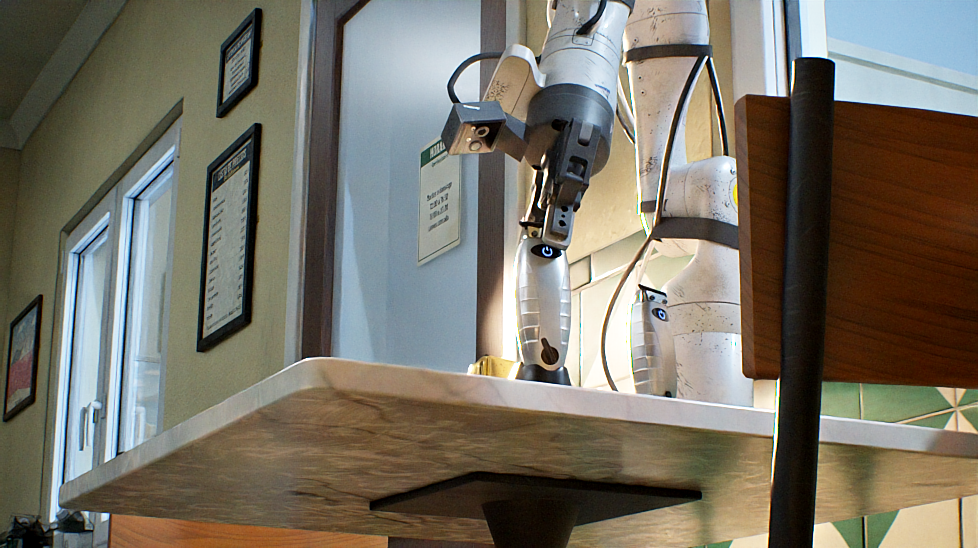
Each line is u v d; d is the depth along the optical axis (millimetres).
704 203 1660
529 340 1295
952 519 1650
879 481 1402
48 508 5337
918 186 862
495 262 2651
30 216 6180
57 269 5628
